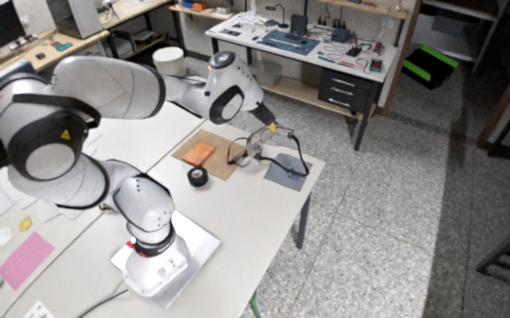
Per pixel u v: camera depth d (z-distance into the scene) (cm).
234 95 70.2
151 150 130.6
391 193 212.4
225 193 114.5
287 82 288.3
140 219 63.5
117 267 90.8
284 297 157.8
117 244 96.7
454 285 162.4
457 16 377.0
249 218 106.6
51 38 225.6
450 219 196.4
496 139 232.8
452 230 190.0
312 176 122.0
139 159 126.3
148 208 63.6
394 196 210.5
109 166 60.7
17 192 109.3
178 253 87.8
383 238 185.7
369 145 249.3
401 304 155.2
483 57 388.1
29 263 88.4
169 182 117.6
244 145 134.6
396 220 195.7
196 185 115.4
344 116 278.0
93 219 103.3
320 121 271.4
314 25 246.5
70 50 212.9
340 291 160.8
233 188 116.4
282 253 176.9
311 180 120.5
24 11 220.6
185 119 147.3
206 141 135.3
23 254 90.5
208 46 330.8
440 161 237.5
